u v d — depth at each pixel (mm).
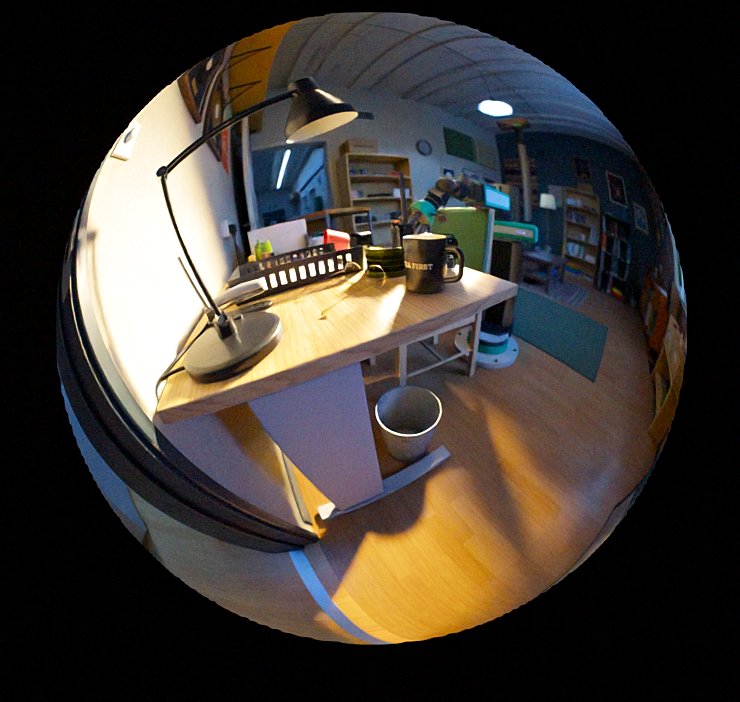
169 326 268
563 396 838
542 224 3108
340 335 267
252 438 515
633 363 723
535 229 740
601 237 1740
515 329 1506
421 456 761
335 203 2426
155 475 117
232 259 1000
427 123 2314
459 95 1610
